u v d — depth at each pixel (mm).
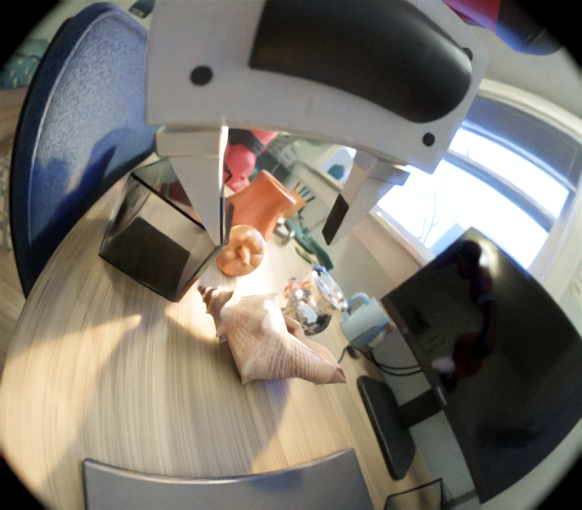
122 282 116
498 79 351
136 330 104
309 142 1281
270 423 131
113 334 88
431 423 292
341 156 1008
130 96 121
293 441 129
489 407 148
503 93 348
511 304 207
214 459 78
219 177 76
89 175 141
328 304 229
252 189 245
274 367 130
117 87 89
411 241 641
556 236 237
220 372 137
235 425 109
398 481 146
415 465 202
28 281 85
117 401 63
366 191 98
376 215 611
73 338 62
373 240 623
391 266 545
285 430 134
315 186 961
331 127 53
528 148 302
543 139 232
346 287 633
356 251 666
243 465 86
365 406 251
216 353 148
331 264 605
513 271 228
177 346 124
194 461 68
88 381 56
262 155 1051
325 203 857
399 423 267
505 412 120
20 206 50
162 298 140
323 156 1047
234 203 245
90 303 84
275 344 129
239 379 146
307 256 588
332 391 228
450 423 179
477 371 200
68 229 143
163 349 113
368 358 401
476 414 157
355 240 688
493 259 272
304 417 161
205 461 73
